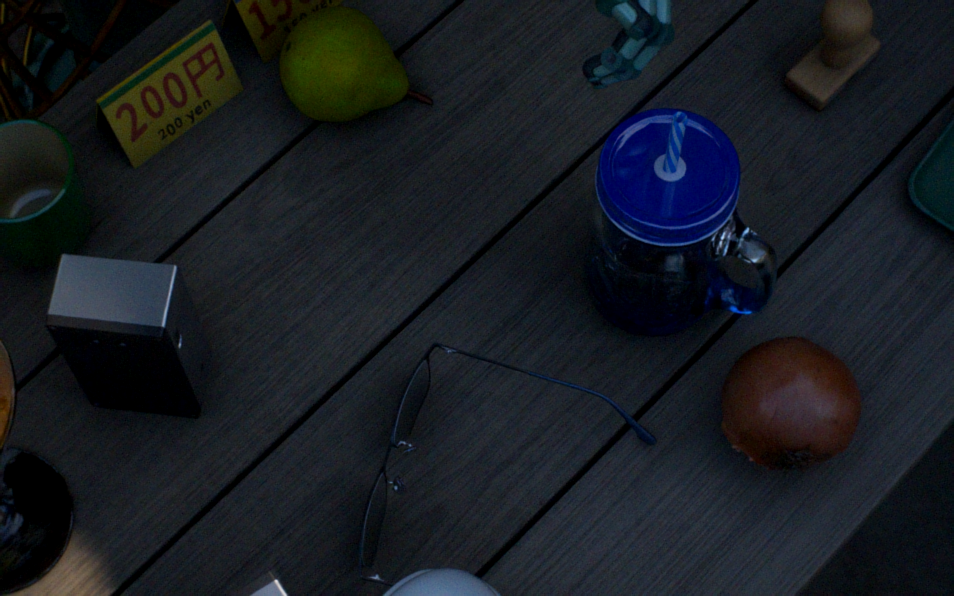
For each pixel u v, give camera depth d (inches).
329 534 37.58
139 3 61.48
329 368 39.22
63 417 38.75
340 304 39.88
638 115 35.47
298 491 37.99
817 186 41.08
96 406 38.78
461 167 41.35
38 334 39.60
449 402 38.84
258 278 40.17
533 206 41.28
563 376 39.09
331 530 37.61
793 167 41.29
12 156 39.43
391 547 37.45
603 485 38.03
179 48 40.37
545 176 41.24
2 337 39.57
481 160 41.43
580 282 40.06
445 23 43.08
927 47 42.73
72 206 38.45
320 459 38.30
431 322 39.66
